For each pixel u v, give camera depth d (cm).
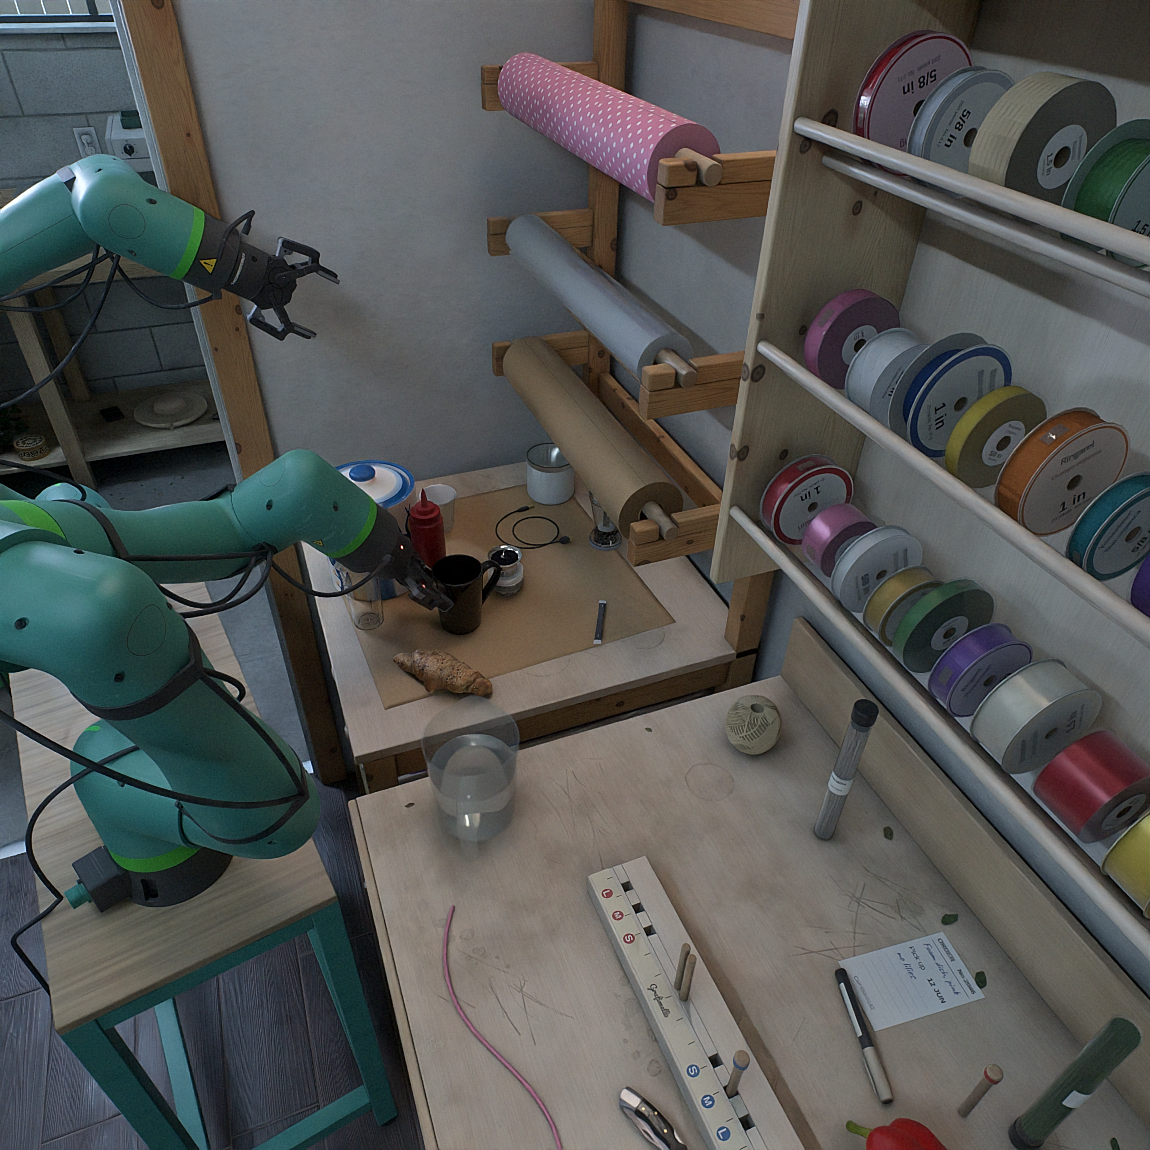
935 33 69.2
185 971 106.3
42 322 341.3
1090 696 72.3
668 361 104.7
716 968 96.7
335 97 134.3
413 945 97.9
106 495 328.6
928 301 89.5
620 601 147.0
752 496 102.5
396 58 134.3
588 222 153.4
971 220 65.2
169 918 110.9
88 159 118.4
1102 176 56.1
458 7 133.4
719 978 95.8
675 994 91.3
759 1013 92.9
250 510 108.3
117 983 104.2
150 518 97.4
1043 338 77.6
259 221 140.8
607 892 100.5
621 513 120.3
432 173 146.4
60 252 120.2
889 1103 86.2
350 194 143.5
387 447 174.3
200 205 134.9
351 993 129.6
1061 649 83.1
